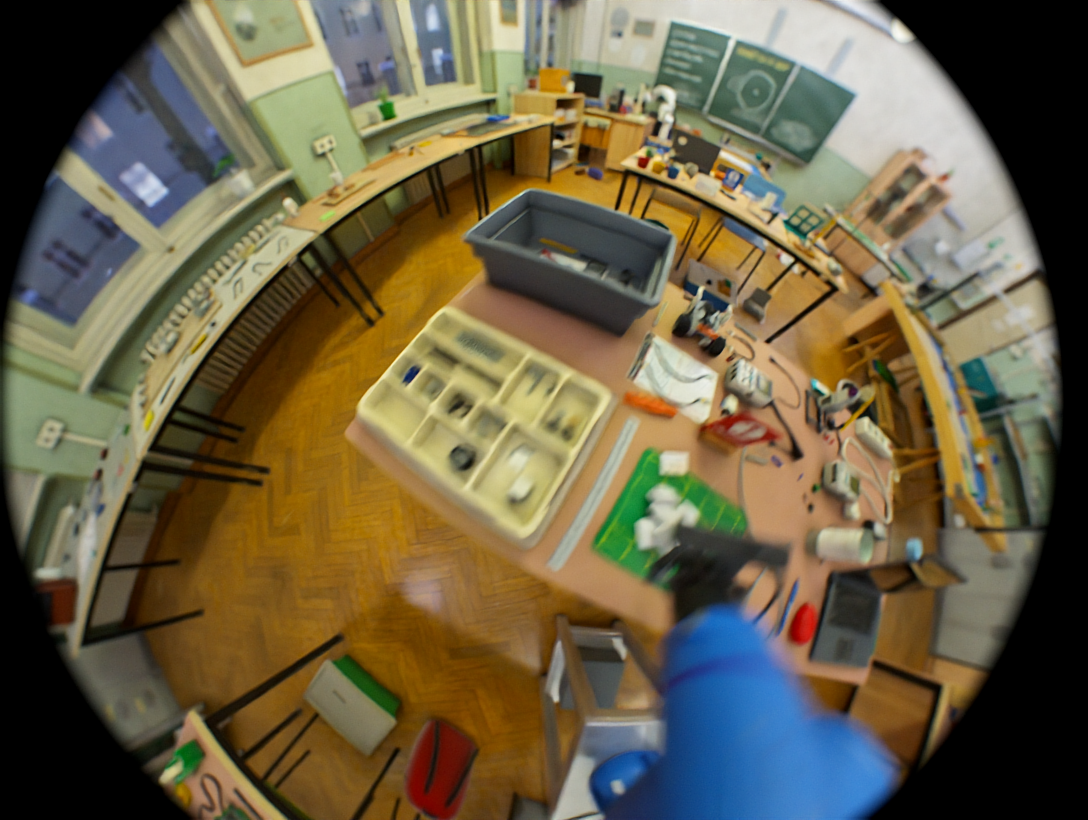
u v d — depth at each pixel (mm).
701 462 420
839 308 1760
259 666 614
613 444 434
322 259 876
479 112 1676
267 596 788
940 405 470
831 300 1797
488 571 948
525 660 792
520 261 440
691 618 125
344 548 943
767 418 454
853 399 339
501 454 411
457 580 927
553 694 628
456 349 450
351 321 1441
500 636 836
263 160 713
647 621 317
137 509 610
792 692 53
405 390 413
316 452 1112
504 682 747
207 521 886
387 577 911
